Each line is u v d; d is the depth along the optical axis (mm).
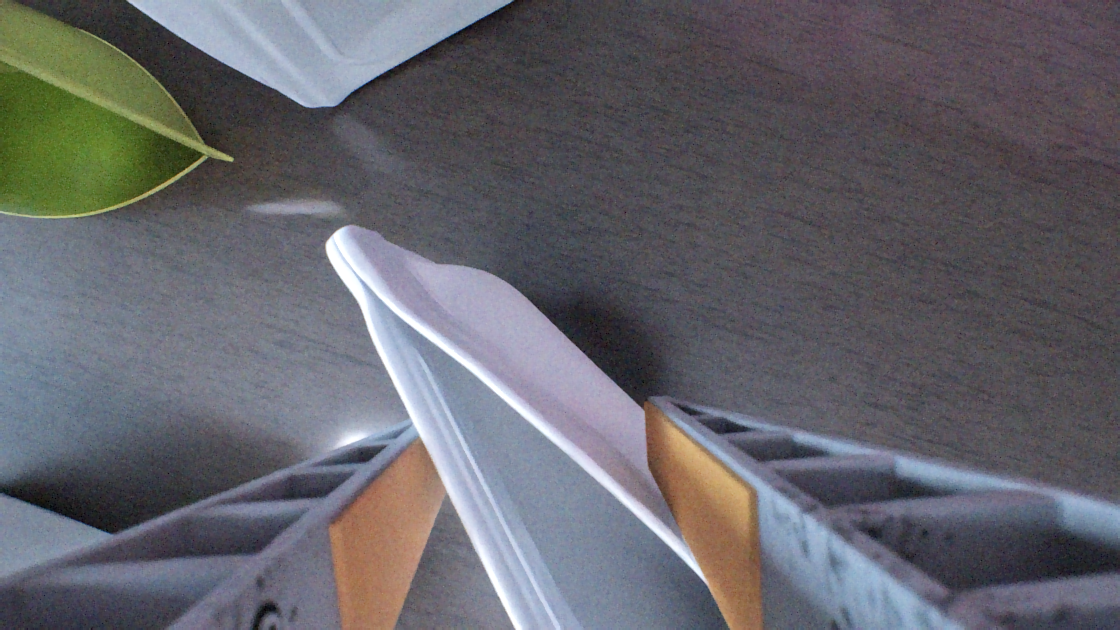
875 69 218
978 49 216
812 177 220
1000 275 219
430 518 102
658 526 94
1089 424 220
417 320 97
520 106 224
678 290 224
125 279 233
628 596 183
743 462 66
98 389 235
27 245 234
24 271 234
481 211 226
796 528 50
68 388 236
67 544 219
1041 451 221
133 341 234
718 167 222
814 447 75
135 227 232
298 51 183
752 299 223
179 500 236
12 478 239
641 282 225
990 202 218
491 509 107
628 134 222
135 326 234
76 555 52
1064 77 215
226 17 155
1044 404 220
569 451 95
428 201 227
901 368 222
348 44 194
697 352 225
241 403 233
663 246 224
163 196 231
